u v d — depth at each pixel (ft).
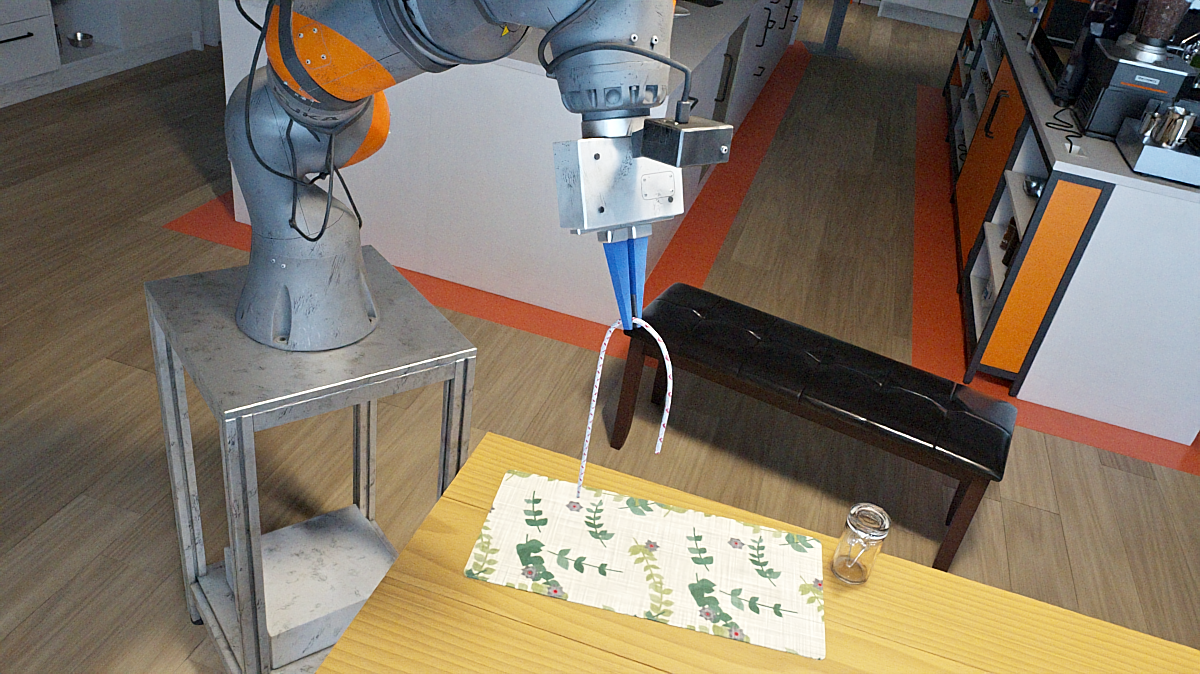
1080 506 9.750
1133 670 3.630
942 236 15.613
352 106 4.033
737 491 9.092
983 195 13.799
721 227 14.511
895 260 14.460
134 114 14.727
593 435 9.498
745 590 3.662
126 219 11.818
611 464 9.146
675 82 10.304
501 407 9.662
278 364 4.916
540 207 10.875
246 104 3.804
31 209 11.661
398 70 3.215
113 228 11.574
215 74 16.862
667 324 8.615
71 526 7.441
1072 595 8.564
